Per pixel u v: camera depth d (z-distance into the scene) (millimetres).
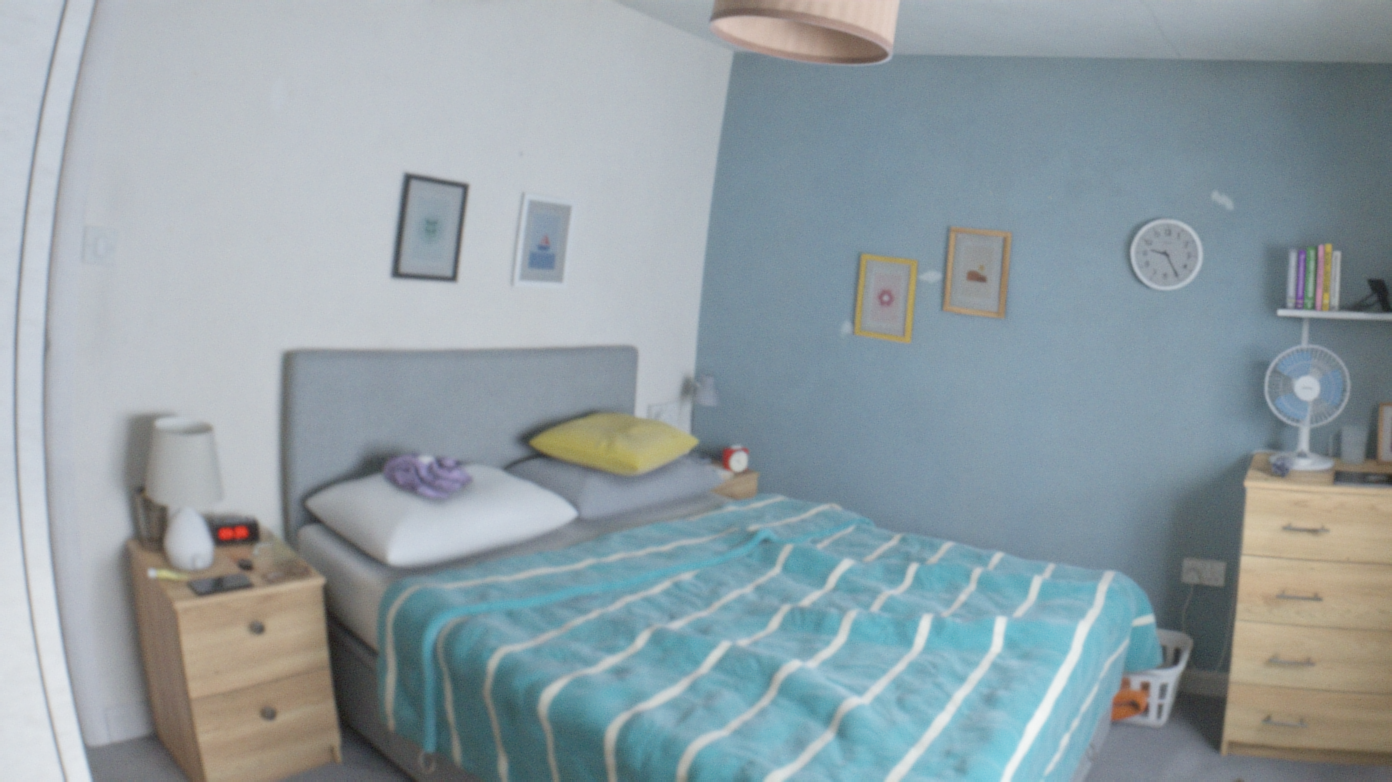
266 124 1470
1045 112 3116
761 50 1472
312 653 1112
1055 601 2010
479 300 2149
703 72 3290
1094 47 2982
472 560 1538
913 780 1110
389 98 1858
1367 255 2759
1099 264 2940
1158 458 2733
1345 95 2904
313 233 1595
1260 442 2679
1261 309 2789
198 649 844
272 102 1489
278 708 975
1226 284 2834
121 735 702
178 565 933
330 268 1639
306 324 1544
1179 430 2743
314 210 1604
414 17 1939
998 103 3164
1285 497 2228
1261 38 2713
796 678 1346
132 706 764
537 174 2421
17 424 177
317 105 1625
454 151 2088
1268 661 2109
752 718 1206
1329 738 2007
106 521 877
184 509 998
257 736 896
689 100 3205
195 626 857
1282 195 2868
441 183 2017
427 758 1126
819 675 1391
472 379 2009
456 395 1937
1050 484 2782
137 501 971
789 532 2193
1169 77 3051
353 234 1722
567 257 2515
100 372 954
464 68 2127
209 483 1044
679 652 1366
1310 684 2066
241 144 1397
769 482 2987
